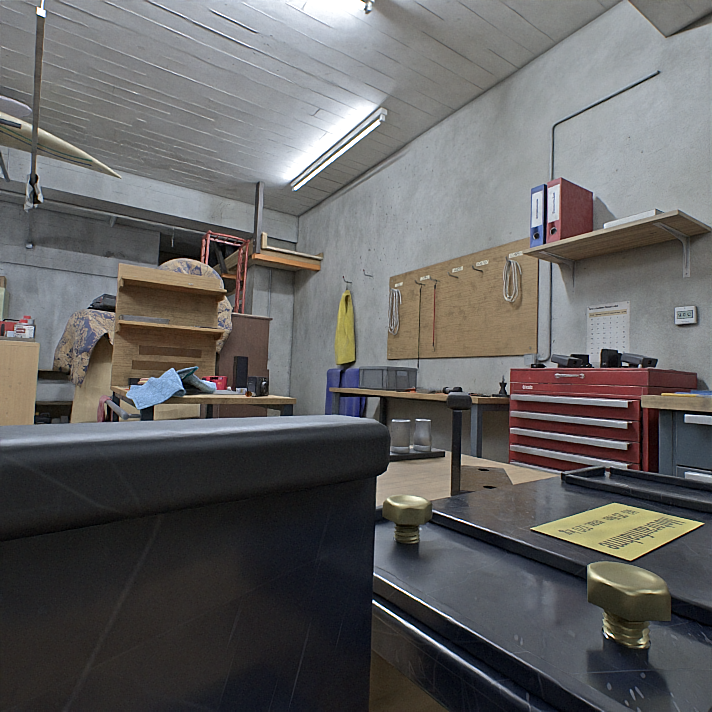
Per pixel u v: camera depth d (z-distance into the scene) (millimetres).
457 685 74
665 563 120
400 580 95
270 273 5232
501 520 153
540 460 1960
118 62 2840
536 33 2481
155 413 3028
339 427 69
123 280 2169
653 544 134
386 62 2751
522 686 68
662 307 2014
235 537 62
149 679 54
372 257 4018
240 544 62
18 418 2468
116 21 2508
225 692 60
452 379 3088
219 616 60
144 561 54
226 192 4795
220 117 3405
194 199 4757
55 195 4226
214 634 59
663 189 2041
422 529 141
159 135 3696
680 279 1961
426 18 2408
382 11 2373
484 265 2891
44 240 5490
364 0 2257
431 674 79
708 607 89
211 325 2525
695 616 90
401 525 129
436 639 81
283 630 67
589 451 1780
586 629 86
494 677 71
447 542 130
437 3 2310
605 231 1936
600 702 60
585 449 1794
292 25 2490
